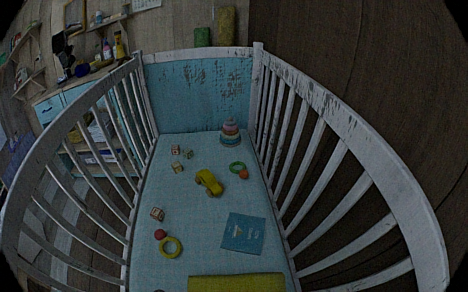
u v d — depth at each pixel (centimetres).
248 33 100.1
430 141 10.5
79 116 29.5
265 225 52.2
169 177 66.6
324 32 30.1
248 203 59.1
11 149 51.4
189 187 63.3
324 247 35.5
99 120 39.5
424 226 7.8
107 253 32.8
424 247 6.5
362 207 24.4
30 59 50.7
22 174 10.0
